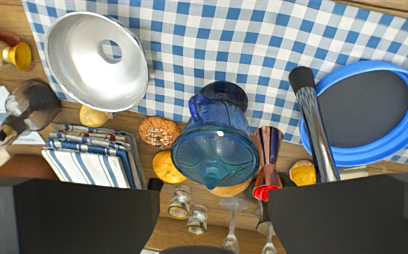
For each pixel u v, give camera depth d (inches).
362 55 11.95
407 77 11.87
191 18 11.97
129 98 13.69
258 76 13.63
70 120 17.99
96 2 11.89
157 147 18.62
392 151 14.32
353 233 2.05
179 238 24.14
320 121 9.99
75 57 13.04
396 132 14.21
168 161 17.90
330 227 2.41
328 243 2.43
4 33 13.75
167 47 13.16
